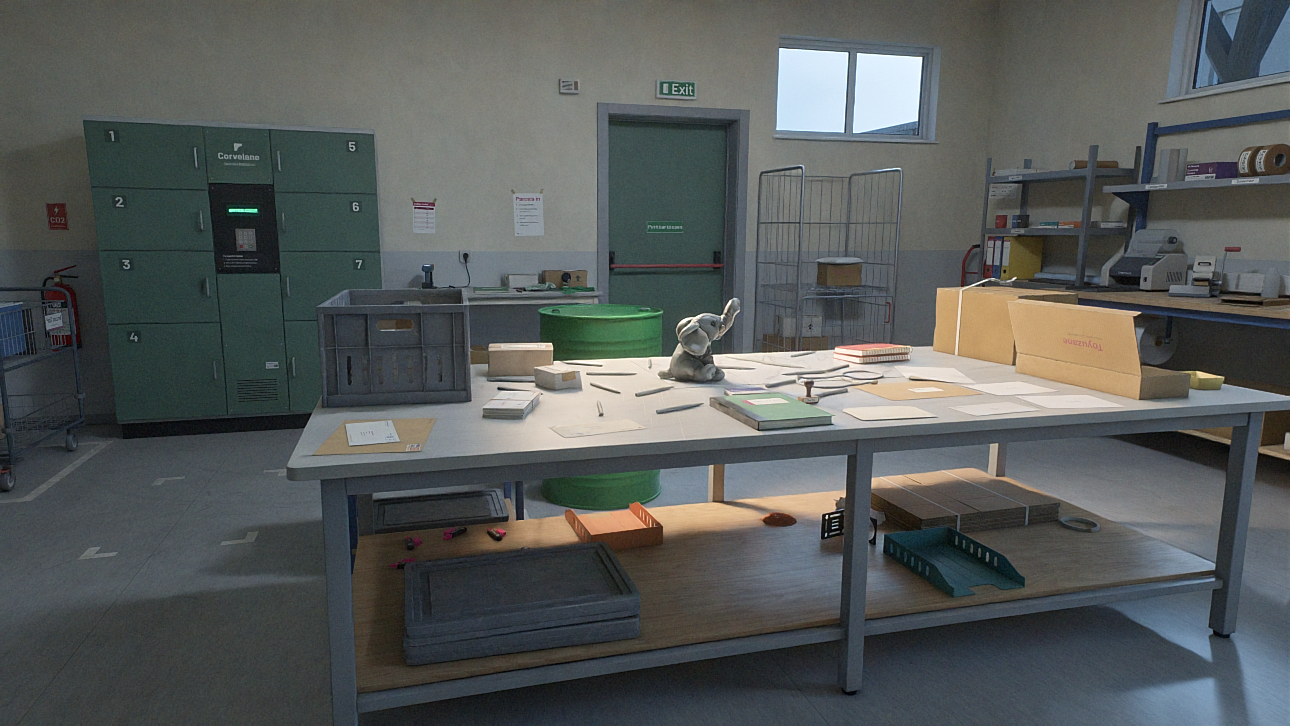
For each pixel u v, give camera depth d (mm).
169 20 4990
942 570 2560
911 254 6680
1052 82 6032
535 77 5626
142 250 4722
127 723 2129
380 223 5312
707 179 6303
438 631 1980
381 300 2775
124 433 4873
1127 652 2509
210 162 4728
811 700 2225
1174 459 4599
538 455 1822
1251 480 2525
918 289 6753
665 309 6380
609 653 2074
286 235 4894
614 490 3686
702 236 6367
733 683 2302
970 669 2393
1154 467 4441
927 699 2239
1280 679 2385
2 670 2387
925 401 2363
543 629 2060
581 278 5705
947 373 2816
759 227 6165
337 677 1838
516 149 5668
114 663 2414
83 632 2596
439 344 2280
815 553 2689
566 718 2135
